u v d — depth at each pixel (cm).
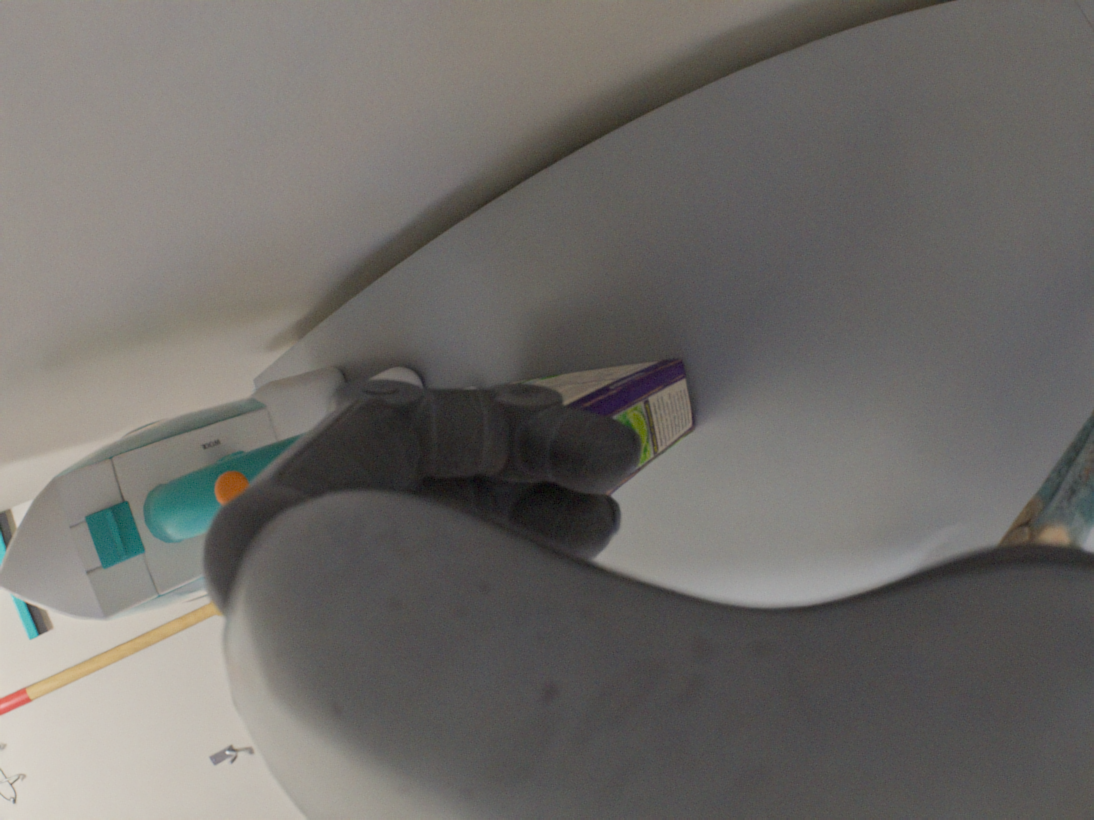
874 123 12.6
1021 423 12.2
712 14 13.6
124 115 8.5
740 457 18.6
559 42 13.9
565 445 9.4
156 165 11.4
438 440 9.4
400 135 16.9
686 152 16.6
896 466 15.2
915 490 14.9
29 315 13.9
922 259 13.1
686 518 20.5
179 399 44.1
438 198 24.5
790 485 17.7
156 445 21.3
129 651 60.1
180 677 68.1
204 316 26.4
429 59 12.9
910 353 14.1
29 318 14.0
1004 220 11.0
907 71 11.3
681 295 18.3
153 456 21.1
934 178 12.1
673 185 17.3
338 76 12.0
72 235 11.6
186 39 7.4
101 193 10.8
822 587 17.7
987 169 10.8
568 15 12.5
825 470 16.8
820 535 17.4
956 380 13.4
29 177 7.7
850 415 15.8
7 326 13.2
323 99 12.8
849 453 16.1
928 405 14.1
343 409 8.3
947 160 11.6
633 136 17.5
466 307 24.3
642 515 21.7
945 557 14.6
